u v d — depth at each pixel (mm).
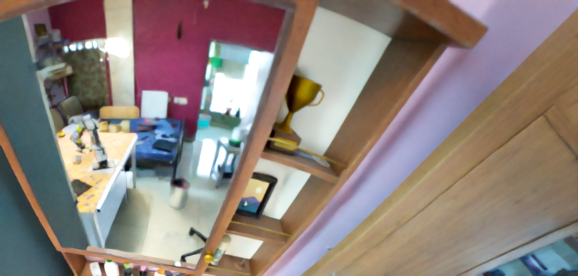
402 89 130
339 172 312
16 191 624
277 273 893
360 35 137
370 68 169
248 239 722
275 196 526
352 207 463
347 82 210
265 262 667
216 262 789
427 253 318
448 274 336
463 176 139
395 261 397
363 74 183
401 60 114
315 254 704
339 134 295
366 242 387
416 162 255
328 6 121
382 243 361
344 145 286
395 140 251
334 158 324
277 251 590
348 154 278
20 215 678
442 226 236
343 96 236
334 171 328
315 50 193
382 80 157
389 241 350
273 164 443
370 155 315
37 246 832
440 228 242
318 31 165
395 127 231
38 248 843
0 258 618
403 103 140
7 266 661
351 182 401
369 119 207
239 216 593
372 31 122
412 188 218
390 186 345
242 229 565
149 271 1139
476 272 268
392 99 151
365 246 399
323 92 228
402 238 323
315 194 405
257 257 742
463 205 173
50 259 964
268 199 516
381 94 168
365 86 195
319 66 213
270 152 339
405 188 235
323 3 120
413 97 166
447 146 134
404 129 221
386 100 162
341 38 156
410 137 225
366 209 443
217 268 759
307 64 220
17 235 686
